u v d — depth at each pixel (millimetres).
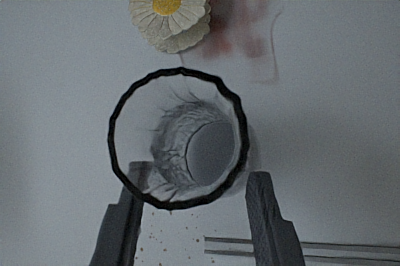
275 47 363
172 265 358
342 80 348
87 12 404
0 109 410
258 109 359
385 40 345
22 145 401
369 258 327
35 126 400
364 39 348
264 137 355
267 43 364
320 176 342
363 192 334
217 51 373
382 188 332
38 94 404
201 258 353
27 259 385
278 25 364
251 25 369
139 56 387
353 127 342
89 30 401
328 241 335
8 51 416
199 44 377
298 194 344
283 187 347
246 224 349
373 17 349
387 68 342
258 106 359
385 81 341
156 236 363
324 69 352
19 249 388
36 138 398
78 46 401
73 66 400
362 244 330
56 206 386
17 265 387
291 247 170
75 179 385
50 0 414
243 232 349
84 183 383
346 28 352
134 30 392
